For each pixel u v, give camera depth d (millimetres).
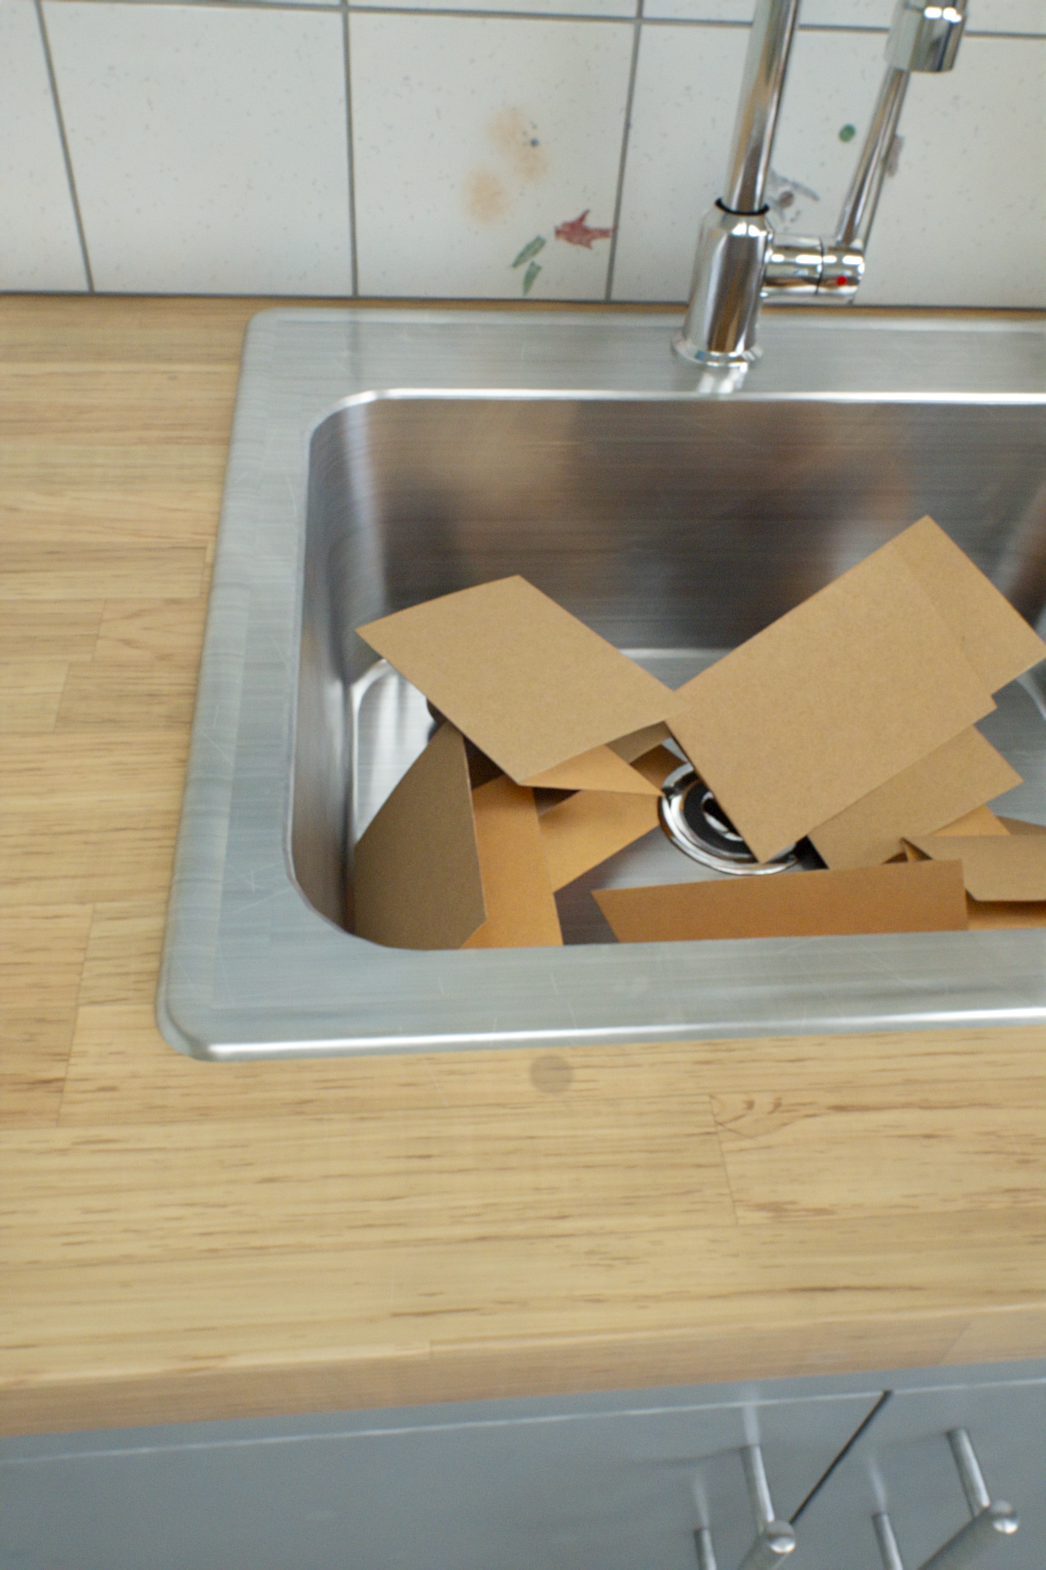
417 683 620
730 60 675
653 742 672
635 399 688
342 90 668
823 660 663
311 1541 582
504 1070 386
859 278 685
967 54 683
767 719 667
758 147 636
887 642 661
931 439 721
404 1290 336
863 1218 358
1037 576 776
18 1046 382
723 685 665
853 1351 354
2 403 645
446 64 664
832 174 723
